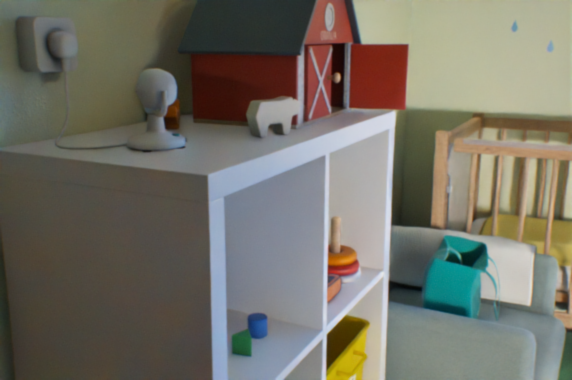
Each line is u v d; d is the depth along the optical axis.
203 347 0.840
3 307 1.019
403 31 2.716
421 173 2.919
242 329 1.190
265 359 1.081
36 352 1.001
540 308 2.006
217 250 0.818
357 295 1.344
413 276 2.166
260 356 1.091
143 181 0.829
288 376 1.246
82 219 0.895
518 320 1.937
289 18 1.138
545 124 2.592
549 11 2.545
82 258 0.911
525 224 2.530
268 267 1.214
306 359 1.218
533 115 2.649
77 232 0.905
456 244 1.951
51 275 0.949
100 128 1.163
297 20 1.129
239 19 1.178
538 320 1.939
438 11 2.737
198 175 0.786
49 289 0.957
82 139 1.040
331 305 1.294
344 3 1.319
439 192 2.209
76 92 1.102
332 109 1.388
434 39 2.768
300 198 1.150
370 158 1.445
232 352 1.098
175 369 0.872
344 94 1.396
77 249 0.912
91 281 0.913
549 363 1.700
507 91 2.676
